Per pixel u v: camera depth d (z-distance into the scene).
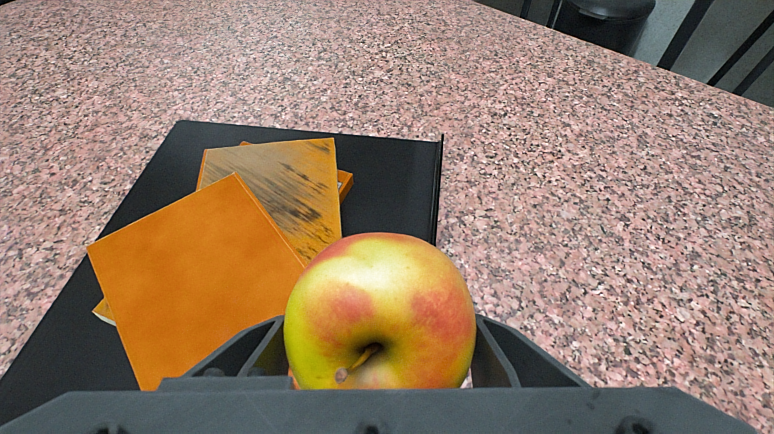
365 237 0.122
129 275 0.312
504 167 0.440
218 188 0.364
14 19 0.646
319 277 0.110
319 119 0.491
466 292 0.117
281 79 0.542
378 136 0.472
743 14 1.124
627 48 1.181
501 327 0.122
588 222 0.395
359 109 0.502
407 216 0.397
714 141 0.462
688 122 0.482
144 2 0.676
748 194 0.414
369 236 0.122
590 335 0.327
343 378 0.090
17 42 0.604
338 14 0.646
